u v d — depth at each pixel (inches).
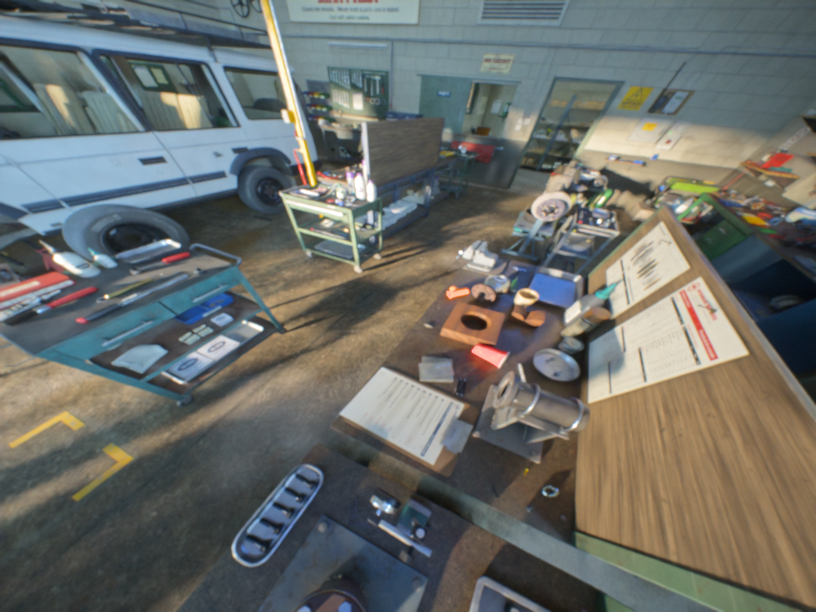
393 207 130.51
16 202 67.26
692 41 122.58
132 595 35.82
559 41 138.82
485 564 19.46
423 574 18.71
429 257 115.04
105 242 76.99
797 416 12.44
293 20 178.23
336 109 213.76
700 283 22.56
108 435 51.00
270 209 133.62
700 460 15.33
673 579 13.41
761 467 12.66
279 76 113.85
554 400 20.86
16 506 42.04
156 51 77.06
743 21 113.58
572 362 33.92
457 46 156.17
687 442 16.58
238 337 65.75
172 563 38.40
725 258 86.86
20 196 67.31
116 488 44.72
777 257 70.25
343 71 189.54
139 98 108.53
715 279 21.56
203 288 45.67
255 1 178.95
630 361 25.60
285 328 74.02
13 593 35.23
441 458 24.81
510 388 20.78
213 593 17.45
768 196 116.72
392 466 50.31
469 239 132.41
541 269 52.92
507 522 44.90
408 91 184.52
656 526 15.64
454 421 27.23
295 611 14.57
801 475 11.31
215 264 48.61
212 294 47.74
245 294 86.77
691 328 20.84
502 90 245.95
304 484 22.08
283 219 135.27
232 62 93.41
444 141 201.05
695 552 13.27
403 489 22.75
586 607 18.15
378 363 68.88
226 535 41.14
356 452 51.78
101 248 76.27
